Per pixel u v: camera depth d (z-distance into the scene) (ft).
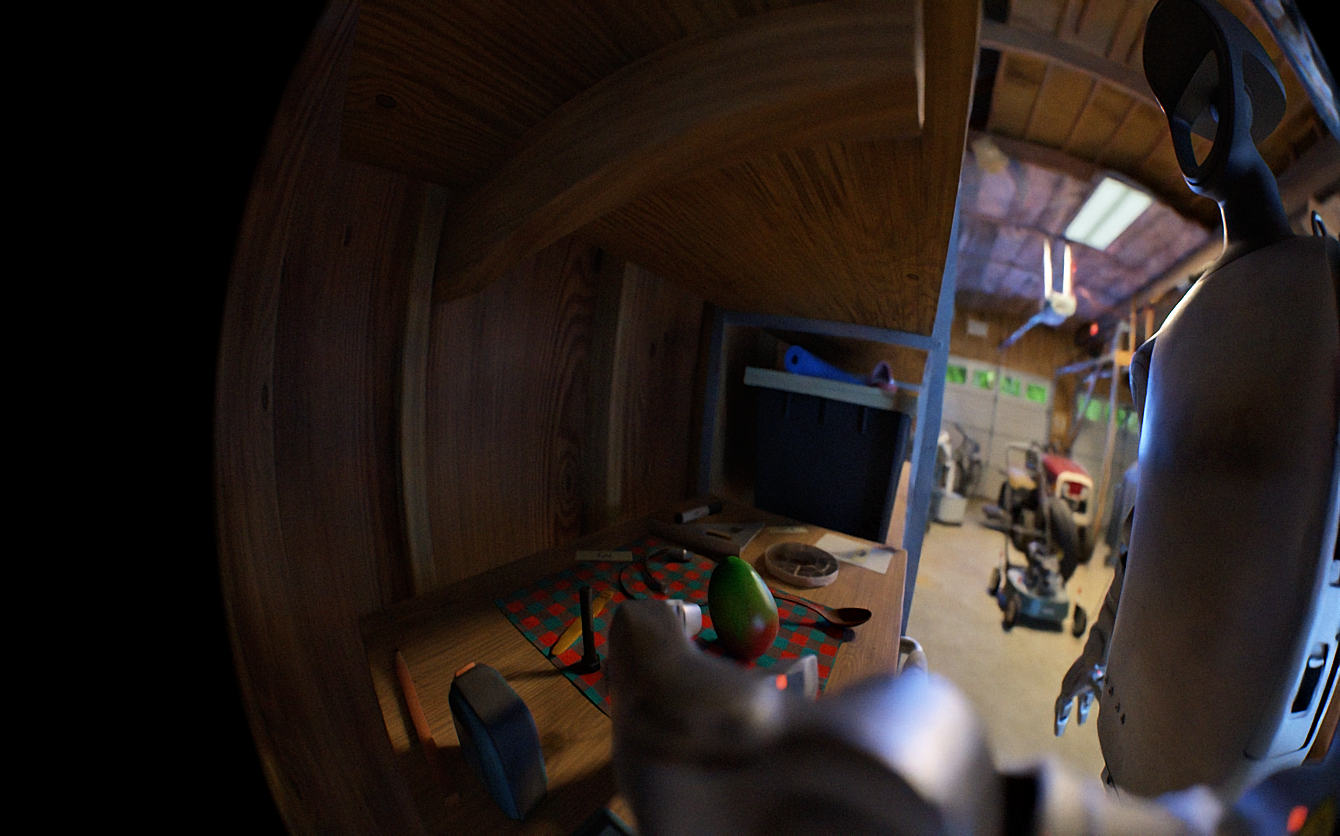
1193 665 0.331
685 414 3.331
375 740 0.598
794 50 0.392
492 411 1.466
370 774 0.494
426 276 0.812
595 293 2.068
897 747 0.164
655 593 1.398
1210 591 0.324
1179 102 0.380
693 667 0.315
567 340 1.918
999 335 21.441
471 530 1.380
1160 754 0.352
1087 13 3.414
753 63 0.412
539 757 0.484
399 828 0.558
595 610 1.149
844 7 0.364
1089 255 10.886
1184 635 0.372
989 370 21.392
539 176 0.581
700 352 3.367
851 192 0.947
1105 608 1.295
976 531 14.279
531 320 1.629
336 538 0.561
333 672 0.433
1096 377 16.153
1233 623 0.258
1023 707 4.646
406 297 0.767
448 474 1.223
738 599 1.076
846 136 0.484
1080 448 19.726
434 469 1.137
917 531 2.614
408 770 0.312
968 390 21.906
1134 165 6.504
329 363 0.488
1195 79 0.290
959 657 5.949
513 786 0.399
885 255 1.341
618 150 0.497
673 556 1.698
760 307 2.668
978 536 13.613
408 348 0.792
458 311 1.163
